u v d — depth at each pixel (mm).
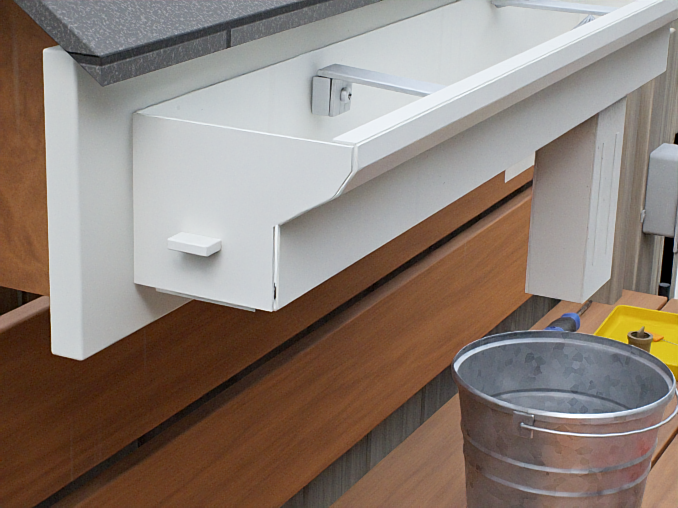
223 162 791
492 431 1386
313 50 982
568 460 1365
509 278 1903
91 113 779
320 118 1002
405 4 1095
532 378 1532
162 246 822
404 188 927
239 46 899
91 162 786
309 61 975
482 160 1037
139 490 1203
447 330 1742
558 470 1369
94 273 805
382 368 1593
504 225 1853
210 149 792
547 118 1142
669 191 2188
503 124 1061
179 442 1246
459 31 1187
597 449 1362
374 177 805
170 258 822
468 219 1742
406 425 1798
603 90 1256
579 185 1337
